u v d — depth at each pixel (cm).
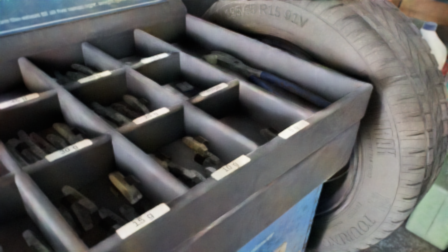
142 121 41.8
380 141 62.1
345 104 46.7
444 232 130.9
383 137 61.4
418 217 136.1
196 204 32.8
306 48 66.5
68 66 60.1
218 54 65.5
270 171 40.2
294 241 64.7
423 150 61.8
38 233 34.4
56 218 29.9
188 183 39.8
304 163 45.9
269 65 61.6
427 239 136.9
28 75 53.2
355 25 59.8
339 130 49.1
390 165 62.6
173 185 33.7
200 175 40.4
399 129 59.6
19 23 55.0
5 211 34.6
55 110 47.7
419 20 169.3
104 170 40.8
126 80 53.4
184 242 34.8
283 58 58.9
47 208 30.7
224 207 36.6
